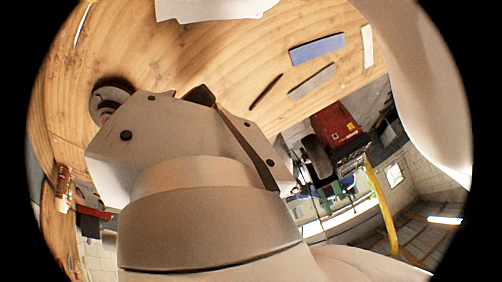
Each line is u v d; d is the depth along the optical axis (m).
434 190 1.060
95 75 0.120
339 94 0.363
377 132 3.352
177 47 0.165
